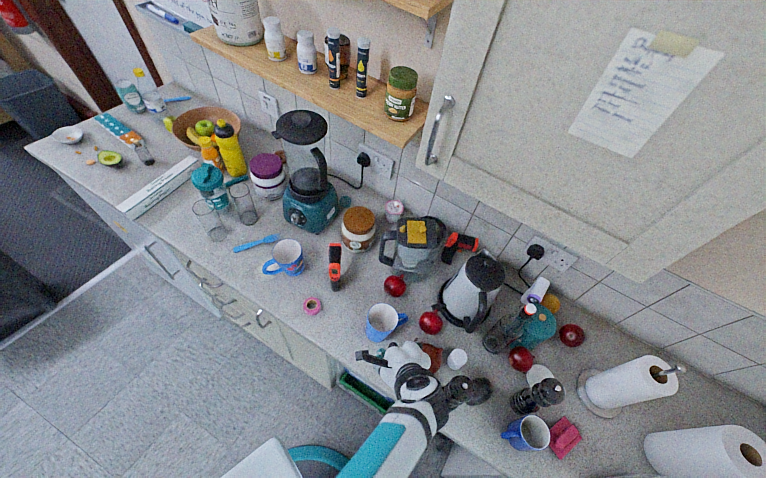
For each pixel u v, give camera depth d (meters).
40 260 1.969
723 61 0.392
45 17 1.857
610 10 0.409
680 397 1.060
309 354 1.333
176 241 1.132
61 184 2.268
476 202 1.120
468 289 0.966
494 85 0.537
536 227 0.675
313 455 1.399
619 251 0.613
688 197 0.499
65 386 1.645
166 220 1.171
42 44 2.087
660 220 0.538
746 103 0.405
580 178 0.567
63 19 1.906
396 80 0.810
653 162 0.494
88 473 1.483
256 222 1.215
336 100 0.916
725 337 0.981
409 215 1.326
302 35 0.891
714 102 0.418
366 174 1.317
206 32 1.015
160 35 1.403
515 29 0.470
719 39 0.382
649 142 0.479
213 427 1.622
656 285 0.977
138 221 1.156
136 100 1.409
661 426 1.003
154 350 1.777
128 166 1.279
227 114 1.409
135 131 1.382
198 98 1.547
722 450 0.772
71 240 2.059
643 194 0.531
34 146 1.272
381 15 0.869
